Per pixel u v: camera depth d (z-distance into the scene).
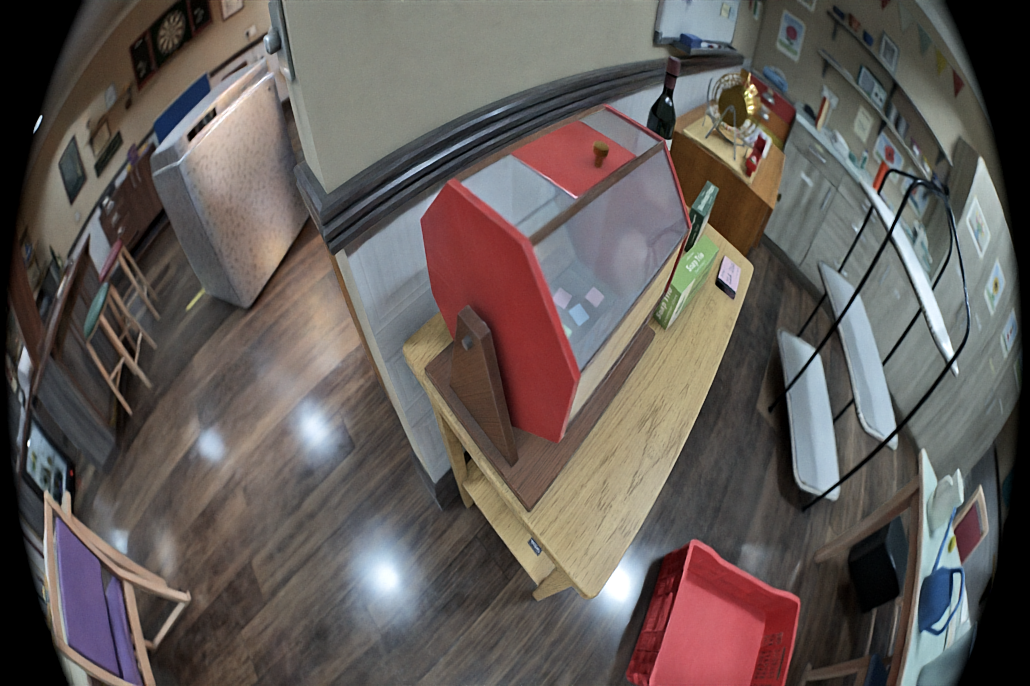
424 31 0.317
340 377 1.365
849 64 0.975
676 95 0.957
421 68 0.346
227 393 1.280
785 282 1.830
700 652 0.860
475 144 0.455
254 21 2.094
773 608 0.841
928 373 0.884
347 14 0.239
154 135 1.633
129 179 1.376
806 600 0.880
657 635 0.798
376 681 0.823
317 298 1.582
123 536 0.733
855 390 0.735
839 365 1.502
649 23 0.620
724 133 0.945
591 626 0.952
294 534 1.025
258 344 1.430
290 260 1.731
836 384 1.427
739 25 1.120
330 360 1.404
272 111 1.302
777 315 1.663
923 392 0.954
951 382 0.632
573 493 0.439
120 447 0.966
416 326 0.598
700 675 0.818
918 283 0.419
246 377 1.333
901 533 0.627
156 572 0.749
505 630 0.946
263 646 0.790
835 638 0.741
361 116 0.323
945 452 0.708
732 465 1.216
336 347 1.439
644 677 0.739
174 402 1.211
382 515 1.104
